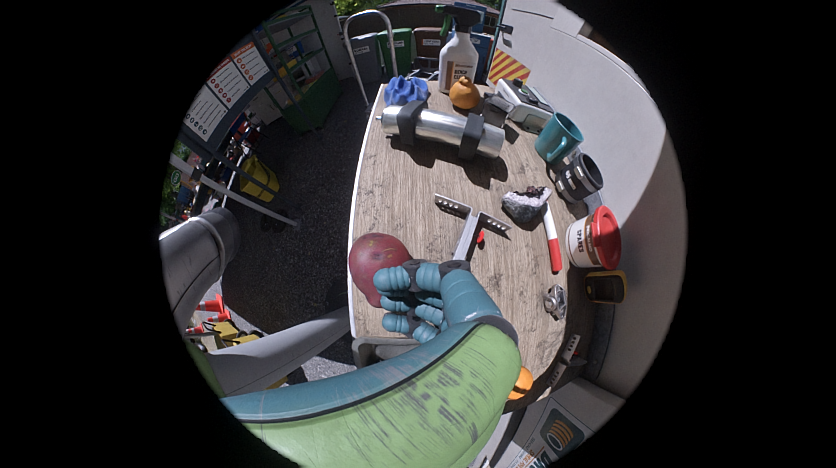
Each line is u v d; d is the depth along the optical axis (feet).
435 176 0.778
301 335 1.219
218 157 0.898
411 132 0.673
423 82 0.919
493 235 0.703
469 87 0.727
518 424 0.627
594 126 0.483
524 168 0.799
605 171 0.519
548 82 0.710
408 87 0.864
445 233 0.707
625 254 0.400
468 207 0.651
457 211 0.732
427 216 0.727
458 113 0.914
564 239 0.691
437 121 0.637
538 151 0.818
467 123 0.571
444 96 0.978
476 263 0.674
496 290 0.642
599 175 0.513
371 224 0.721
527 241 0.693
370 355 0.545
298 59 2.579
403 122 0.618
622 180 0.387
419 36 3.179
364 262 0.451
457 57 0.634
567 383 0.425
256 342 0.634
